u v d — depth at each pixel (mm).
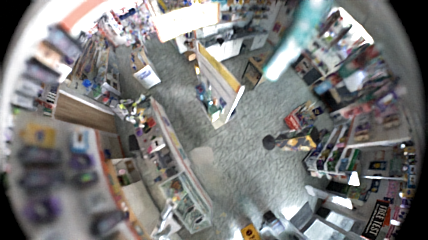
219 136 2681
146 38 3972
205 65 1563
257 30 2840
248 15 2362
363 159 1391
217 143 2631
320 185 2140
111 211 359
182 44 3163
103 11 189
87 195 251
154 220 1674
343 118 2246
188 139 2663
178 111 2884
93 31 1138
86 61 1880
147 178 2355
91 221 207
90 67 1952
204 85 1839
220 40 2557
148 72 2503
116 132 2694
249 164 2469
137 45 3090
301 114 2129
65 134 292
